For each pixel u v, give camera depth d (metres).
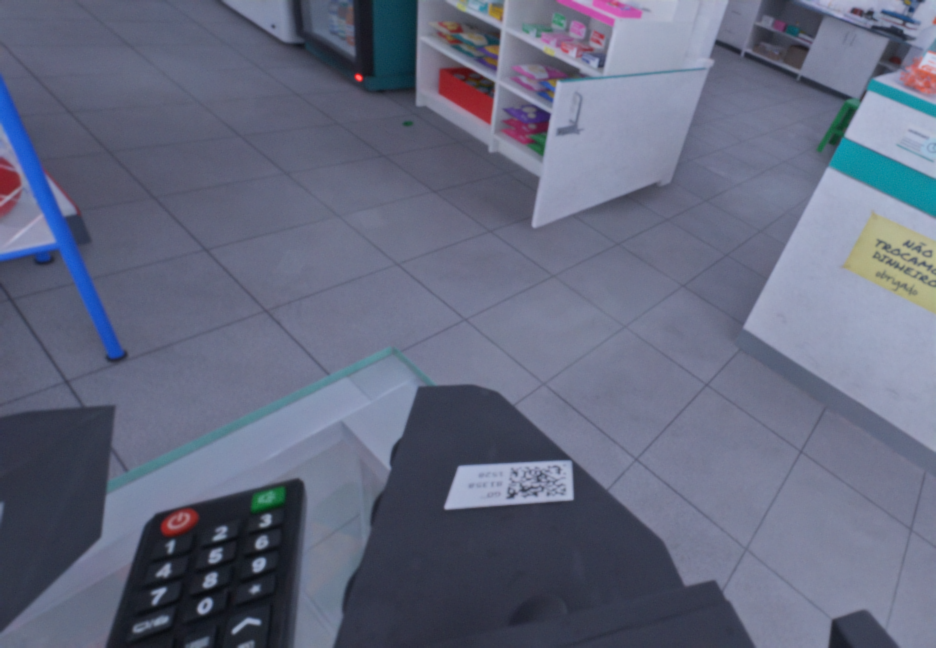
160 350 1.178
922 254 1.307
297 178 1.840
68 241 0.955
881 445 1.559
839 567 1.202
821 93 5.653
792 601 1.109
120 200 1.520
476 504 0.068
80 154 1.633
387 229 1.747
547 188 1.811
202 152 1.811
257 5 2.718
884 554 1.261
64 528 0.076
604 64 1.995
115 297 1.256
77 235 1.336
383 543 0.060
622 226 2.187
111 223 1.440
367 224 1.739
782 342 1.635
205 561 0.183
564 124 1.696
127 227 1.444
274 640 0.173
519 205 2.099
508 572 0.058
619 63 1.921
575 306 1.691
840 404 1.601
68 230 0.949
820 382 1.614
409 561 0.058
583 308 1.694
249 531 0.194
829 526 1.283
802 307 1.552
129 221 1.464
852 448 1.517
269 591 0.181
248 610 0.178
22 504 0.068
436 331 1.445
